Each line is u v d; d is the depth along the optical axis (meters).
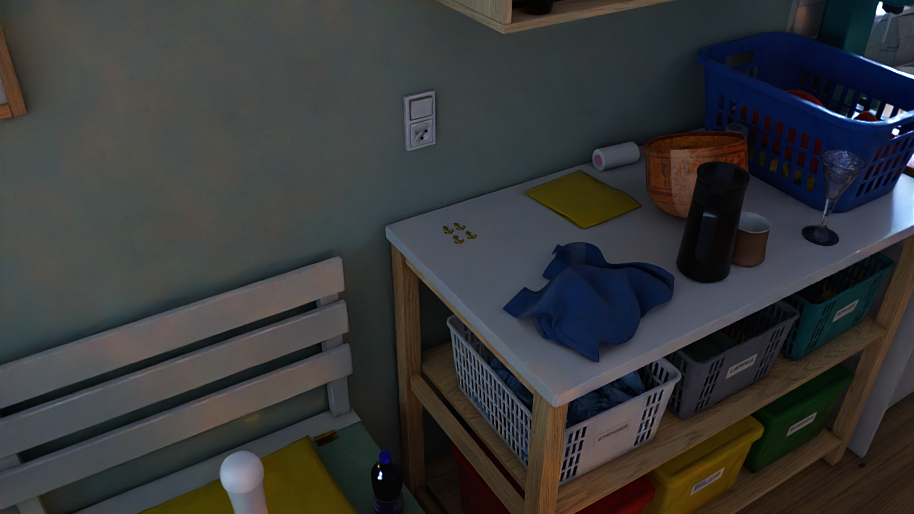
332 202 1.553
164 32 1.220
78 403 1.397
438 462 2.129
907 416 2.415
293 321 1.573
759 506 2.139
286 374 1.632
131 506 1.590
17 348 1.346
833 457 2.238
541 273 1.506
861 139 1.553
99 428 1.520
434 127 1.579
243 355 1.546
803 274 1.507
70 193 1.265
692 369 1.599
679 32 1.839
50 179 1.236
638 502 1.731
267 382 1.615
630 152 1.839
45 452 1.480
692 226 1.443
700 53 1.826
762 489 2.052
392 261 1.691
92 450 1.464
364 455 1.711
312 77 1.396
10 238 1.247
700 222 1.423
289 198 1.495
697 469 1.808
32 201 1.237
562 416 1.318
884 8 1.890
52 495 1.537
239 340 1.524
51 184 1.241
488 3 1.211
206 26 1.250
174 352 1.528
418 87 1.527
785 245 1.590
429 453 2.131
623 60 1.786
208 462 1.689
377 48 1.437
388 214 1.644
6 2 1.080
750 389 1.784
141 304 1.436
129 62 1.214
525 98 1.687
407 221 1.658
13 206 1.225
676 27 1.825
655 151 1.582
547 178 1.815
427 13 1.456
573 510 1.514
